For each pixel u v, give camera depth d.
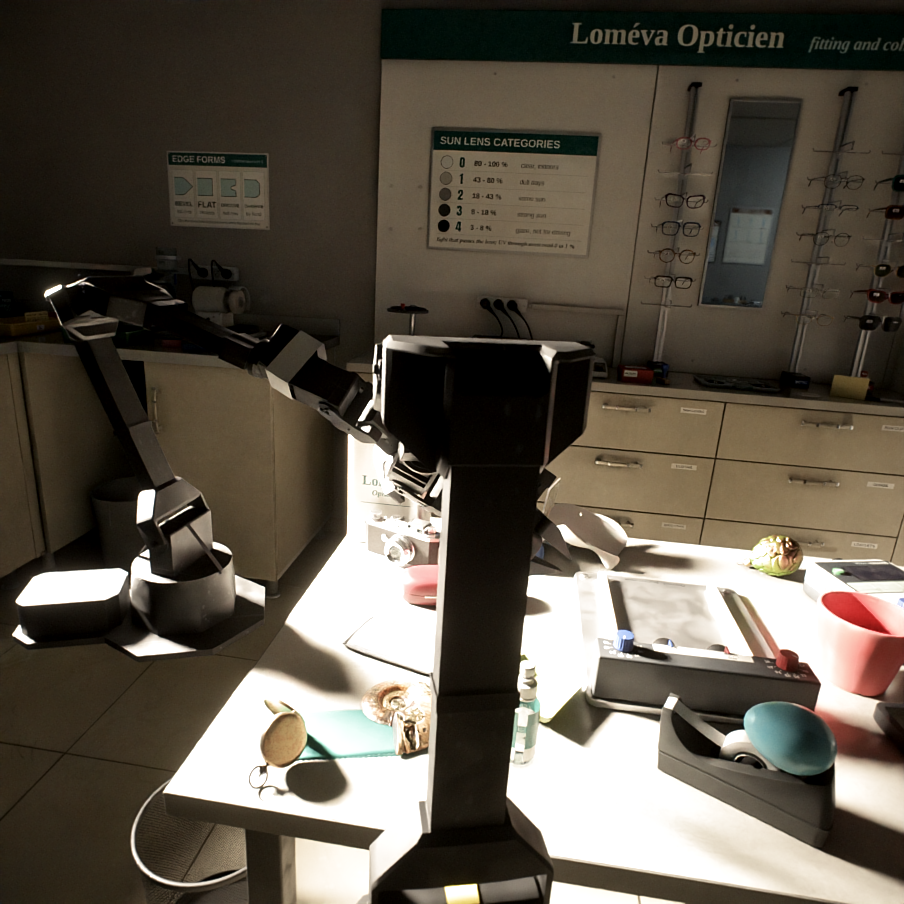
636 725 0.691
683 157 2.187
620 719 0.700
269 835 0.636
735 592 0.975
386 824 0.552
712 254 2.308
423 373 0.282
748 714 0.566
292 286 2.602
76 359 2.357
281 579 2.442
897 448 2.068
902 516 2.127
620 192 2.305
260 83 2.397
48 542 2.310
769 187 2.221
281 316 2.617
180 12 2.365
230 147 2.479
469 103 2.291
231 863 1.247
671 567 1.069
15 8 2.442
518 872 0.342
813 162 2.191
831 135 2.161
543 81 2.238
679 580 1.025
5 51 2.494
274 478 2.124
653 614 0.900
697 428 2.141
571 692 0.730
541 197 2.340
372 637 0.811
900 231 2.213
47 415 2.238
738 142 2.195
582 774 0.620
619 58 2.167
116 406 0.761
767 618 0.924
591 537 1.128
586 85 2.222
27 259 2.729
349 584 0.956
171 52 2.409
